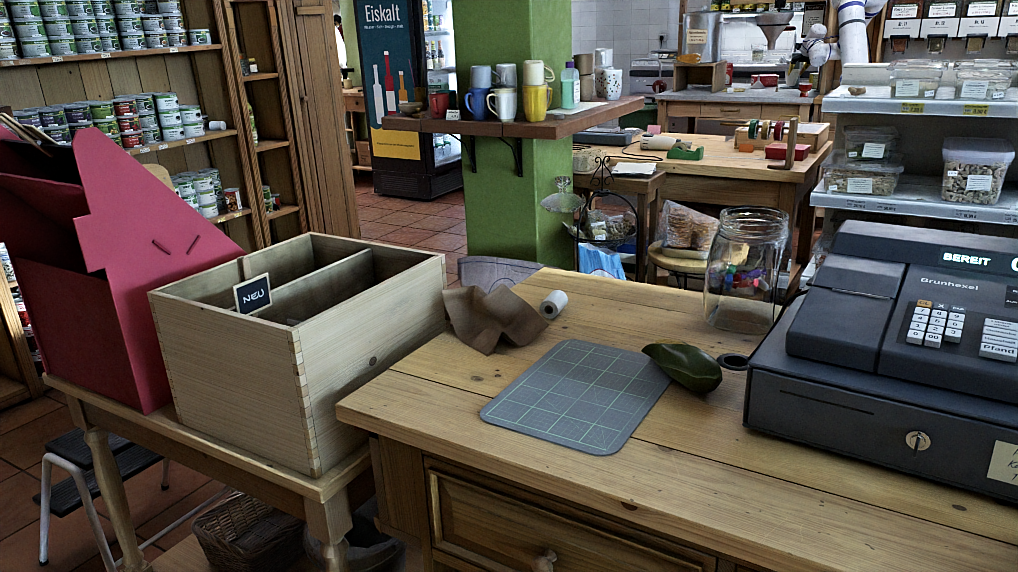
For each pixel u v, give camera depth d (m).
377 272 1.440
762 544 0.769
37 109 2.975
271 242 4.318
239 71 3.624
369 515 1.711
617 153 3.300
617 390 1.081
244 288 1.157
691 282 3.269
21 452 2.648
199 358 1.203
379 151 5.929
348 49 6.542
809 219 3.438
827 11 4.629
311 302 1.307
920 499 0.826
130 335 1.295
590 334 1.275
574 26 7.824
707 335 1.251
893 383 0.862
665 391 1.078
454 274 4.233
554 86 2.770
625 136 3.412
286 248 1.459
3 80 2.982
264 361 1.105
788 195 2.874
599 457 0.929
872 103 2.367
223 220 3.690
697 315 1.332
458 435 0.991
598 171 3.098
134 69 3.450
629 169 3.030
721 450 0.932
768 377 0.916
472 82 2.523
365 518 1.713
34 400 3.015
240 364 1.143
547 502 0.943
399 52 5.481
